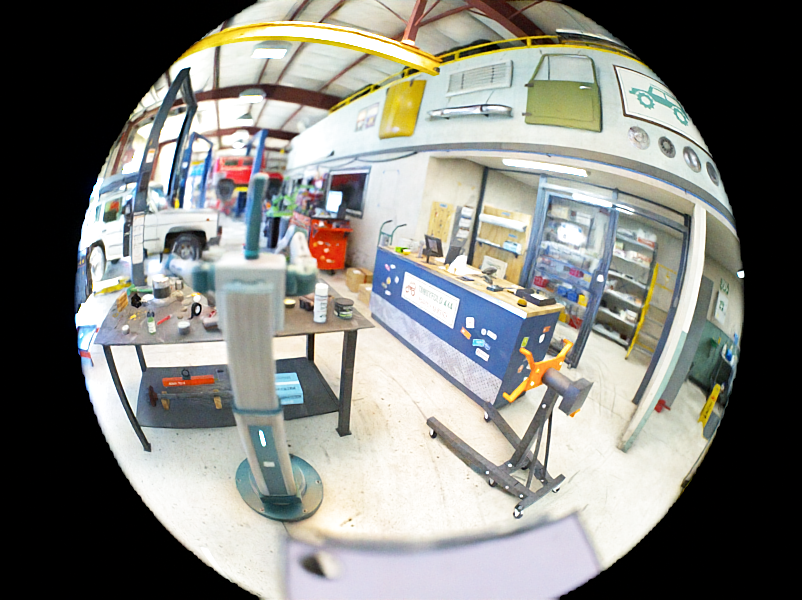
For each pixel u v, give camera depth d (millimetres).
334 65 5255
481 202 4578
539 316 2220
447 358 2755
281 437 996
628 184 2305
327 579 232
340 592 209
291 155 10911
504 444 1996
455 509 1377
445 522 1274
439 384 2723
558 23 1712
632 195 2511
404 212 4387
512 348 2156
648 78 948
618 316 4465
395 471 1642
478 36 3062
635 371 3435
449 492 1513
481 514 1337
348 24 3139
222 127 10656
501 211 4245
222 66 3744
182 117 5781
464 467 1742
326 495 1341
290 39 1186
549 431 1474
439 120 3594
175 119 5638
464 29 2949
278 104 8403
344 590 216
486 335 2367
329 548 301
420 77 3827
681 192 1279
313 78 6100
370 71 5552
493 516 1317
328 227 4919
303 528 1059
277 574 658
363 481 1514
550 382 1410
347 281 5034
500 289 2503
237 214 12749
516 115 2590
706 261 2794
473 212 4677
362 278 4784
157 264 4313
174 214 3637
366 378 2620
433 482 1588
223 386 1716
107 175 2971
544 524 369
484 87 2789
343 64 5232
